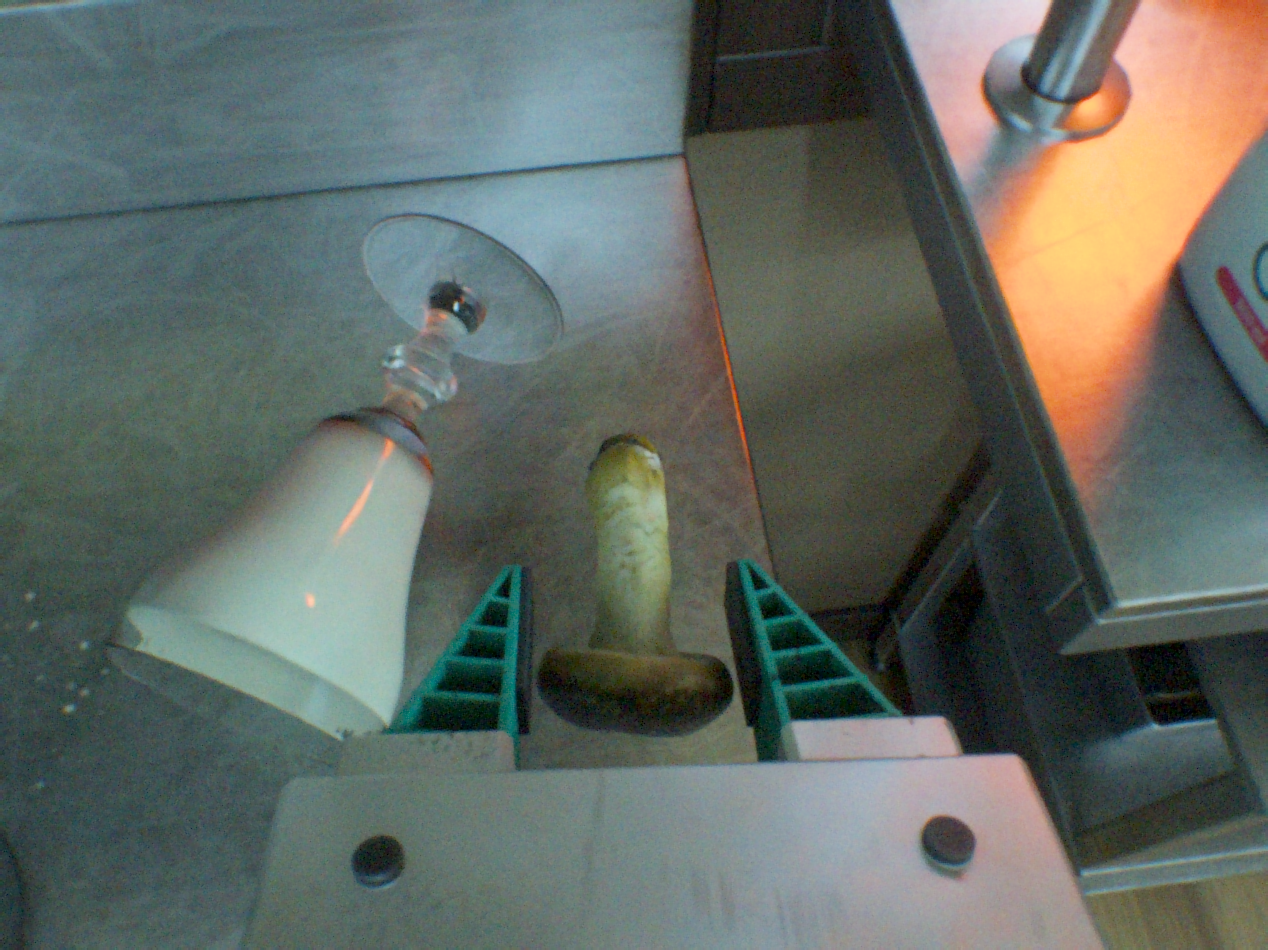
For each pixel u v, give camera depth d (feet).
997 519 2.751
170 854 1.021
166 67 1.226
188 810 1.041
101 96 1.250
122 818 1.038
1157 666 2.589
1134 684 2.385
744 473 1.214
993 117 1.102
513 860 0.394
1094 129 1.079
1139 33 1.161
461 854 0.396
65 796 1.050
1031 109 1.089
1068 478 0.897
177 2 1.154
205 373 1.294
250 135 1.330
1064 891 0.382
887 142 1.243
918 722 0.499
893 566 3.459
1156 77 1.127
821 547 3.233
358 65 1.256
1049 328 0.970
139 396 1.279
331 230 1.402
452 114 1.341
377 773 0.476
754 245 1.901
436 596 1.147
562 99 1.341
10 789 1.054
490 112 1.345
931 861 0.392
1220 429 0.916
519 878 0.387
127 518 1.199
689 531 1.179
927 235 1.150
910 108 1.158
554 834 0.403
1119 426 0.919
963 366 1.092
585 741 1.068
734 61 1.444
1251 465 0.898
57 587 1.159
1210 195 0.951
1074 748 2.509
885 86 1.228
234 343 1.315
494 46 1.257
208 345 1.314
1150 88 1.119
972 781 0.423
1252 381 0.905
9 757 1.069
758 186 1.765
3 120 1.263
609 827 0.405
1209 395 0.933
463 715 0.543
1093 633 0.897
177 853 1.022
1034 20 1.174
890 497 2.964
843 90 1.515
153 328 1.328
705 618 1.129
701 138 1.652
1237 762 1.740
